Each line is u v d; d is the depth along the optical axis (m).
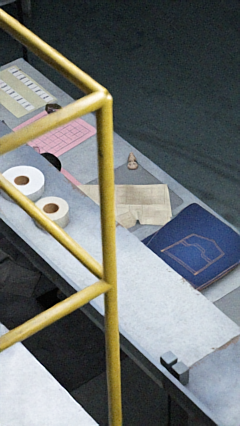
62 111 1.926
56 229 2.370
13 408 2.678
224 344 2.745
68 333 3.369
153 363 2.653
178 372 2.620
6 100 4.182
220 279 3.518
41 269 2.947
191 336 2.763
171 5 6.065
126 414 3.155
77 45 5.814
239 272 3.538
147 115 5.394
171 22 5.950
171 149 5.212
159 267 2.932
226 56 5.725
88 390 3.217
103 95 1.960
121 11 6.031
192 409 2.593
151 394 3.204
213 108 5.424
